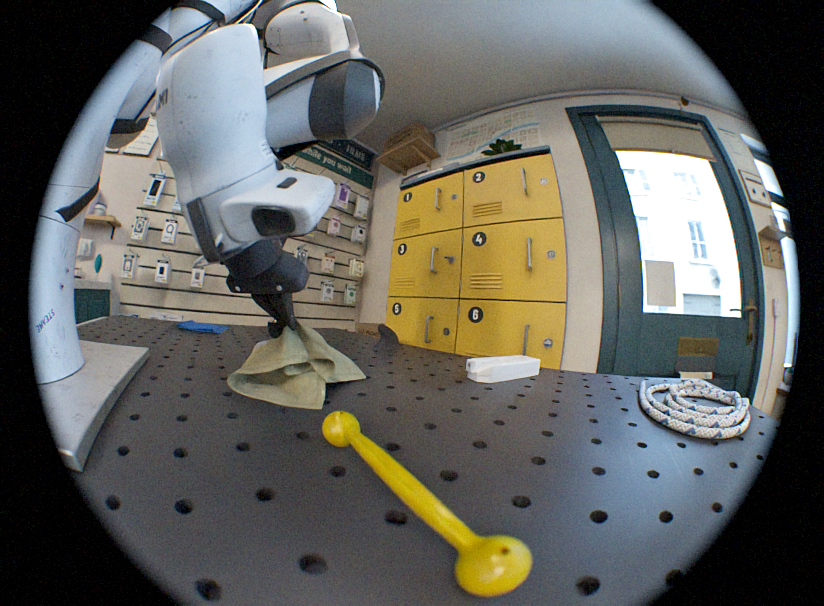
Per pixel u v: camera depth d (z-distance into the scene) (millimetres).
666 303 523
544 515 69
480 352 698
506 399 261
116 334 154
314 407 195
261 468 91
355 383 291
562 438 149
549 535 53
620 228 663
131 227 422
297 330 270
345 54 96
